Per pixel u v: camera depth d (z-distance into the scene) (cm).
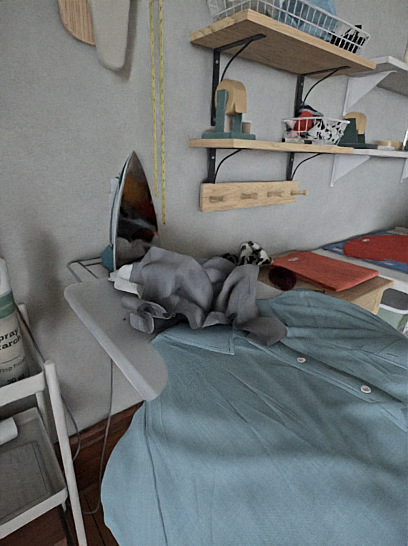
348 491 23.9
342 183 158.5
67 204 80.7
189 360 42.5
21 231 76.2
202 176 104.0
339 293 100.2
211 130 100.5
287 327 50.1
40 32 66.5
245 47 81.5
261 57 94.9
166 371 40.9
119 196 69.3
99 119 79.0
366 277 109.0
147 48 80.7
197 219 108.5
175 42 84.6
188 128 95.2
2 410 87.3
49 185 76.8
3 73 64.9
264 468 26.3
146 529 26.0
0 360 53.3
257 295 63.7
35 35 66.1
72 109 74.7
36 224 77.7
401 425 31.5
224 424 31.3
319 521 22.5
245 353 44.3
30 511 64.2
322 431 29.0
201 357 43.1
